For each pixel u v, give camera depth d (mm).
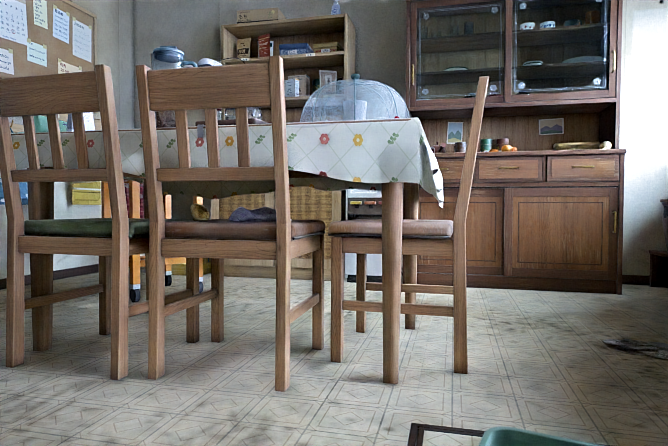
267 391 1240
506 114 3113
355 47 3415
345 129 1251
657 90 2969
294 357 1521
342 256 1470
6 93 1352
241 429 1028
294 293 2653
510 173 2781
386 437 995
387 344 1297
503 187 2819
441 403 1169
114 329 1319
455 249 1373
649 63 2976
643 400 1196
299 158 1266
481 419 1082
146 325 1924
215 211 3245
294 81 3281
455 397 1207
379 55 3375
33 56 2920
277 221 1241
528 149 3145
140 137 1398
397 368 1293
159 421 1065
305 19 3218
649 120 2983
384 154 1225
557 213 2740
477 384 1296
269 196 3149
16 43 2810
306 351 1585
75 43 3241
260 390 1246
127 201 3495
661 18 2955
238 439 983
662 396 1223
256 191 2162
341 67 3433
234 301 2420
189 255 1311
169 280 2858
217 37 3670
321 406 1148
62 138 1464
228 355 1539
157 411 1117
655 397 1216
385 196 1283
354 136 1244
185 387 1265
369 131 1236
